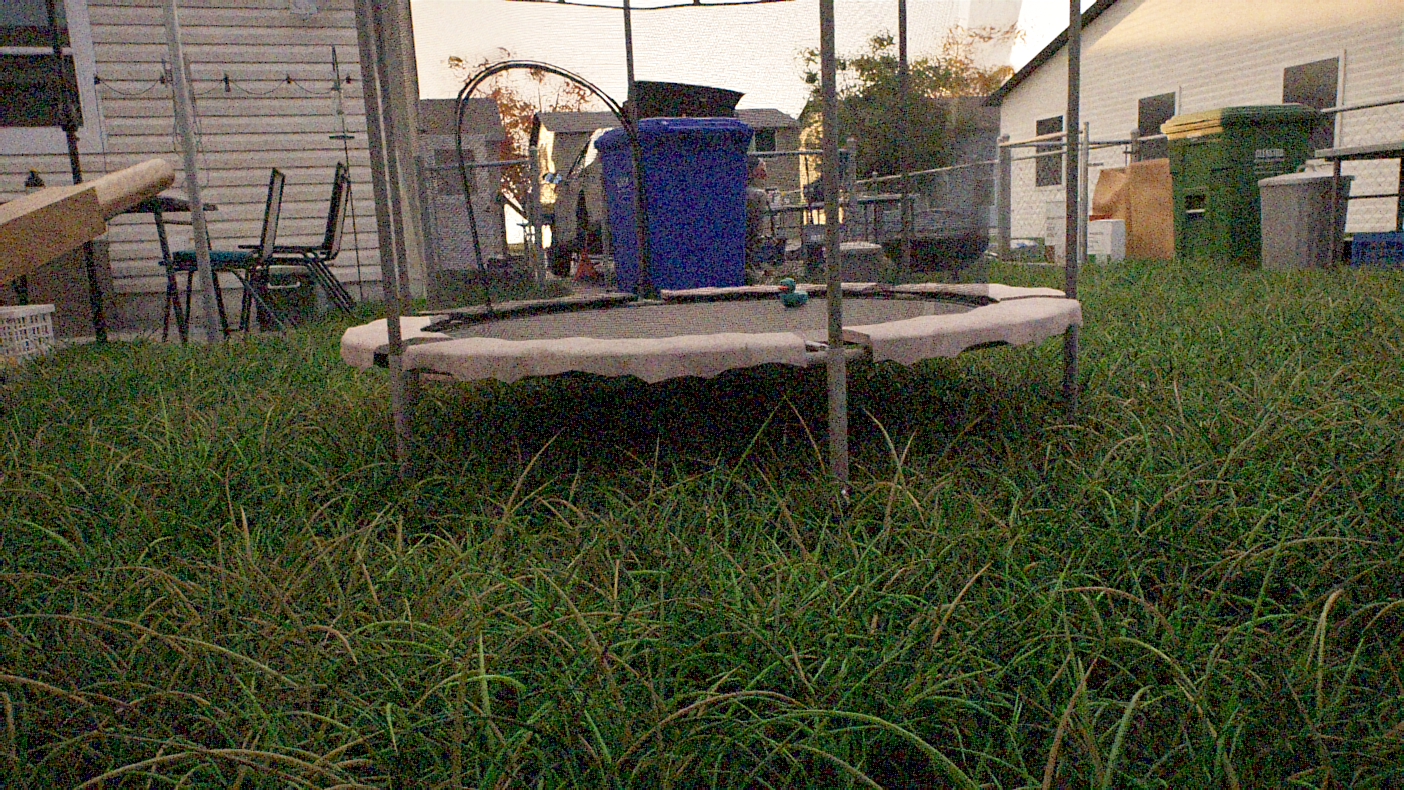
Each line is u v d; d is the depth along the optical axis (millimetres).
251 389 2979
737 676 971
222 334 6051
